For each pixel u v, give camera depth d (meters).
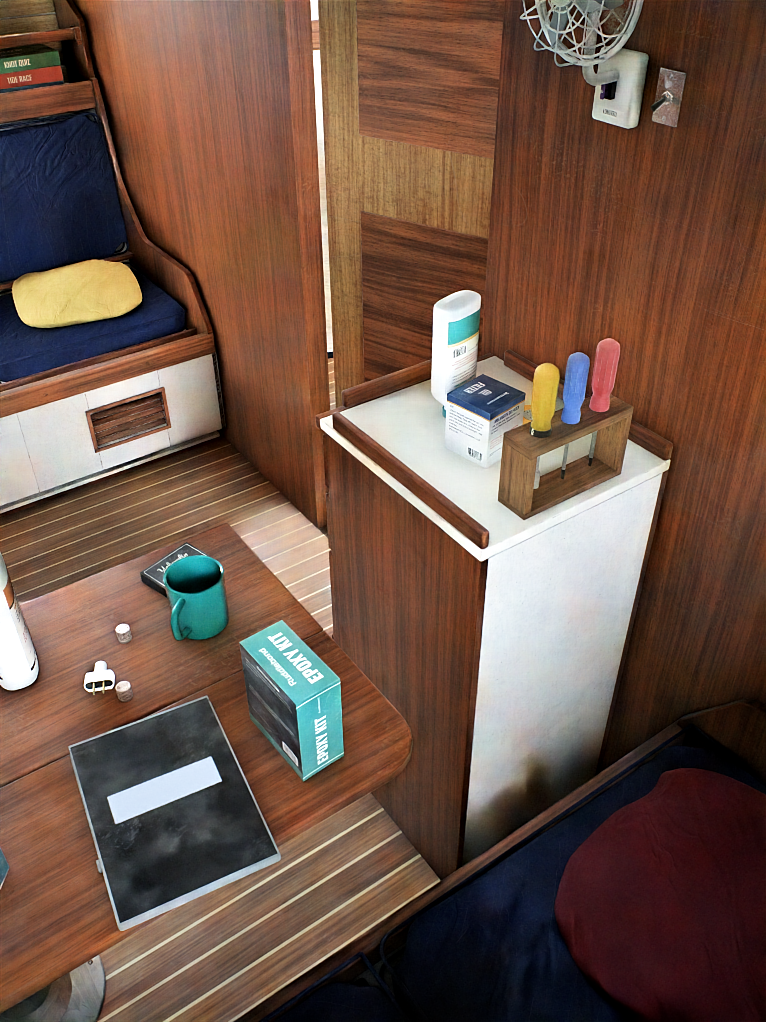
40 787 1.075
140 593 1.341
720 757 1.434
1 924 0.943
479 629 1.286
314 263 2.138
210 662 1.231
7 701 1.179
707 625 1.427
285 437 2.563
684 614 1.462
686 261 1.214
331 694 1.027
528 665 1.424
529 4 1.279
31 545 2.556
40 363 2.553
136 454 2.765
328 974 1.169
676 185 1.184
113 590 1.347
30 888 0.974
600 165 1.277
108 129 2.814
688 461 1.338
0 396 2.421
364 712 1.161
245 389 2.684
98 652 1.247
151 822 1.023
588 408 1.256
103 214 2.901
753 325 1.163
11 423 2.481
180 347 2.659
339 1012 1.130
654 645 1.551
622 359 1.375
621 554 1.417
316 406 2.366
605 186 1.283
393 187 1.938
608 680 1.626
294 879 1.748
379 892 1.726
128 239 2.993
